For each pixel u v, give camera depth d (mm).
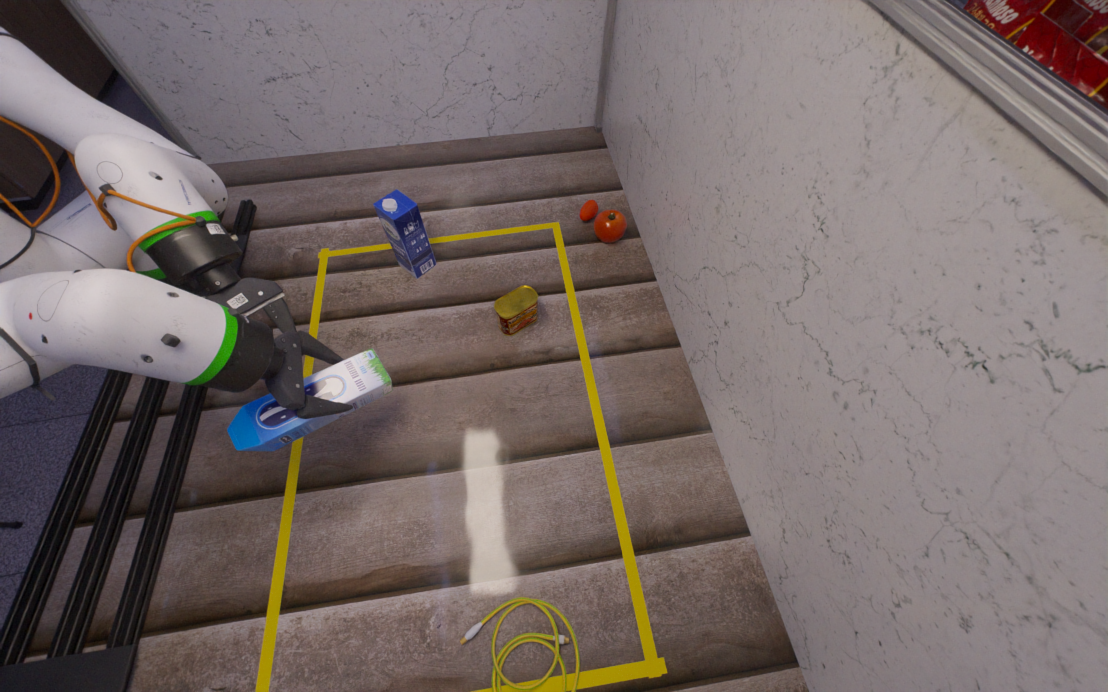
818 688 639
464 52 1170
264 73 1143
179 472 834
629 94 1100
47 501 1613
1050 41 425
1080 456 302
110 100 2989
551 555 764
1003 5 503
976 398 365
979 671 394
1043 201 304
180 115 1202
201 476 842
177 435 859
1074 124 269
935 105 367
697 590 734
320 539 782
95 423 868
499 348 984
